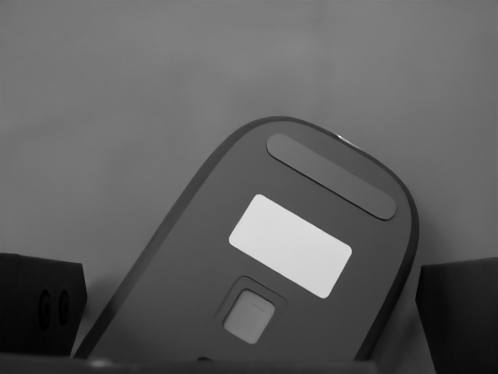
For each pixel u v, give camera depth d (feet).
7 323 0.380
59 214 0.614
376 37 0.686
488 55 0.686
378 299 0.524
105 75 0.661
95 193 0.622
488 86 0.674
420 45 0.686
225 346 0.500
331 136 0.570
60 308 0.490
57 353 0.482
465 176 0.641
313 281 0.524
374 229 0.544
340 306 0.519
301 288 0.521
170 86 0.660
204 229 0.530
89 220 0.614
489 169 0.644
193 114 0.651
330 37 0.684
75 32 0.676
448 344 0.470
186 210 0.534
